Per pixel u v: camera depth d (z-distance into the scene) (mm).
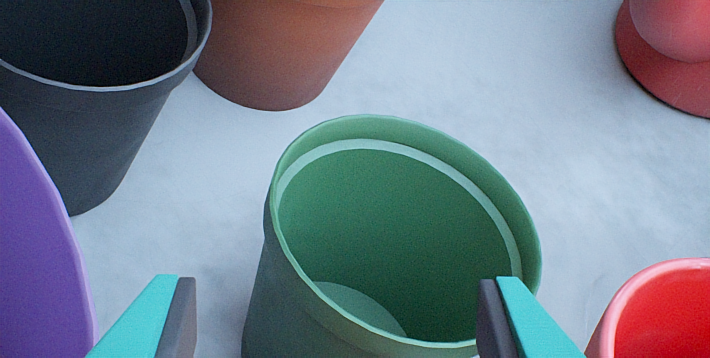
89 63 518
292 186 448
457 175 467
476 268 468
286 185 439
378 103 589
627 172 615
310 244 487
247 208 525
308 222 476
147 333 129
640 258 581
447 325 480
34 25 506
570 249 570
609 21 686
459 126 597
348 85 590
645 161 624
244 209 524
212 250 506
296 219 469
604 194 600
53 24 508
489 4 662
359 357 415
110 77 517
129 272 487
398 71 607
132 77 509
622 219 593
